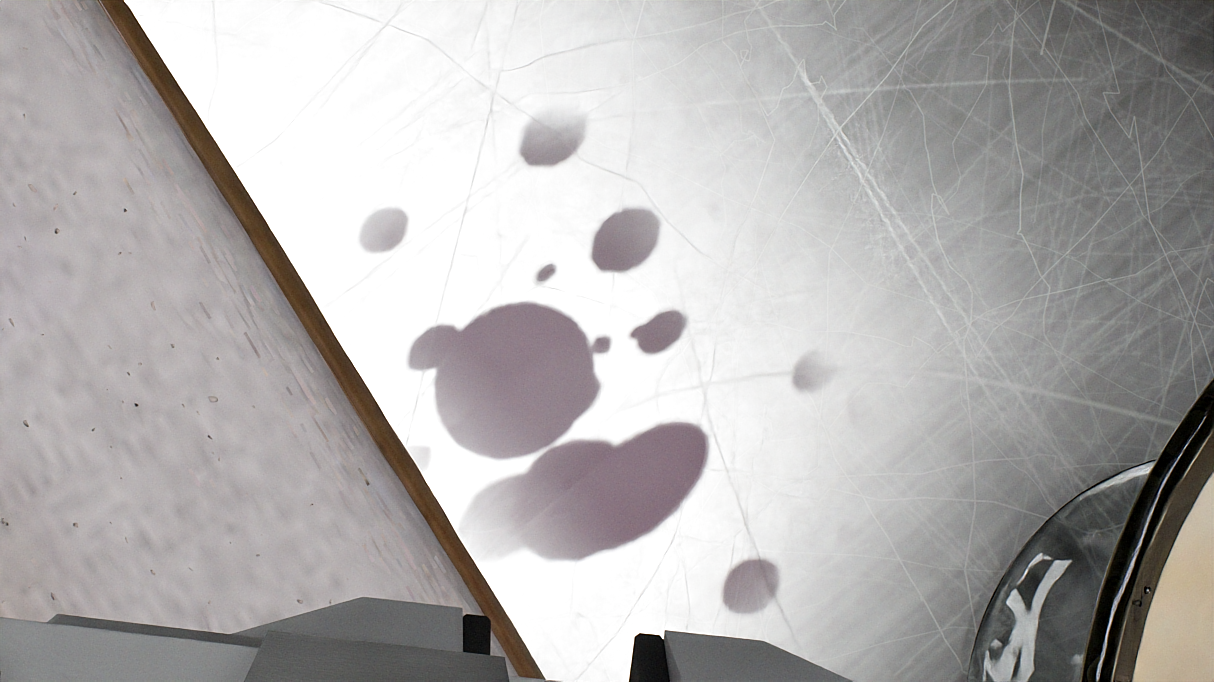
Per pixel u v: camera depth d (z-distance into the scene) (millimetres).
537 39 455
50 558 394
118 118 403
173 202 403
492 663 160
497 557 449
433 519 418
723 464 452
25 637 159
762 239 455
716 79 456
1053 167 458
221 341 400
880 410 454
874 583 452
